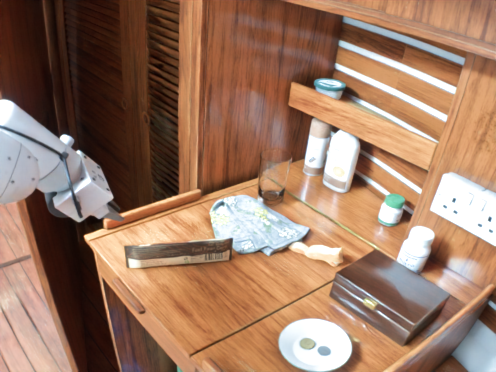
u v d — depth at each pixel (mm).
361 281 753
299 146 1207
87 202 620
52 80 1509
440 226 872
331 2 763
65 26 1378
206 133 986
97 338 1538
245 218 941
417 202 898
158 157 1164
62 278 1216
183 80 942
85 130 1544
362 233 971
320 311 771
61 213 640
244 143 1074
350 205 1062
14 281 1733
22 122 533
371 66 1018
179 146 1050
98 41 1224
